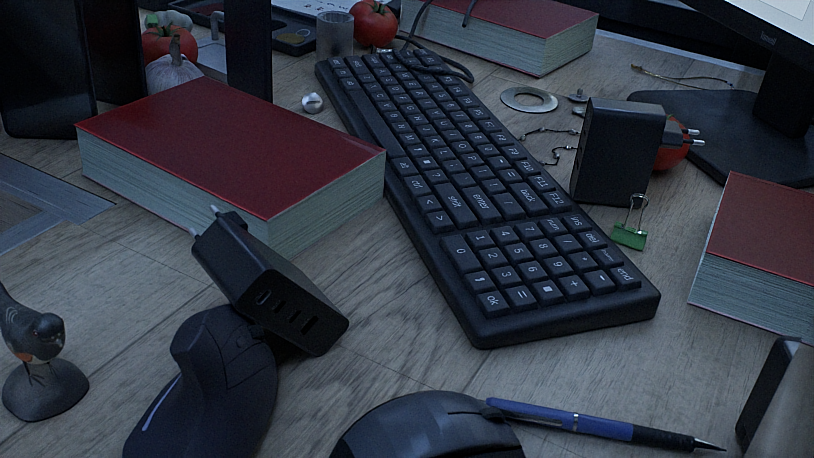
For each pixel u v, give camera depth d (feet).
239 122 1.969
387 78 2.479
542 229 1.818
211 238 1.388
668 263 1.863
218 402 1.198
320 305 1.424
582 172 2.004
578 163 2.091
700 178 2.243
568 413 1.380
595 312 1.597
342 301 1.639
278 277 1.322
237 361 1.231
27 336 1.212
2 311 1.296
